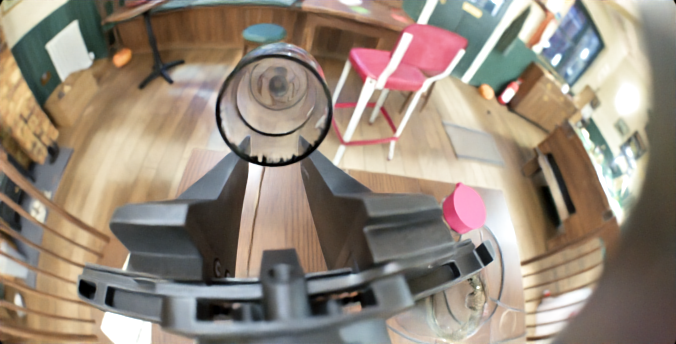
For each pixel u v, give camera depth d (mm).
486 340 245
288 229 291
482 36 1887
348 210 68
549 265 1247
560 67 1948
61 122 753
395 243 56
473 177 1515
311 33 987
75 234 566
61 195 600
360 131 1454
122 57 1227
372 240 55
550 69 1977
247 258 256
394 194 68
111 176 831
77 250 533
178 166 1008
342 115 1497
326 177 88
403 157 1424
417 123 1668
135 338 267
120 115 1045
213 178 75
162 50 1523
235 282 57
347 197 68
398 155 1422
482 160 1651
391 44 1769
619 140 1510
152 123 1093
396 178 382
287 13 1480
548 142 1378
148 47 1431
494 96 2665
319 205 96
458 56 665
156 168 960
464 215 229
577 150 1052
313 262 275
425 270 62
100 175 801
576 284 1197
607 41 1007
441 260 59
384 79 771
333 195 79
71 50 687
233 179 85
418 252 55
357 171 370
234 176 86
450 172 1470
